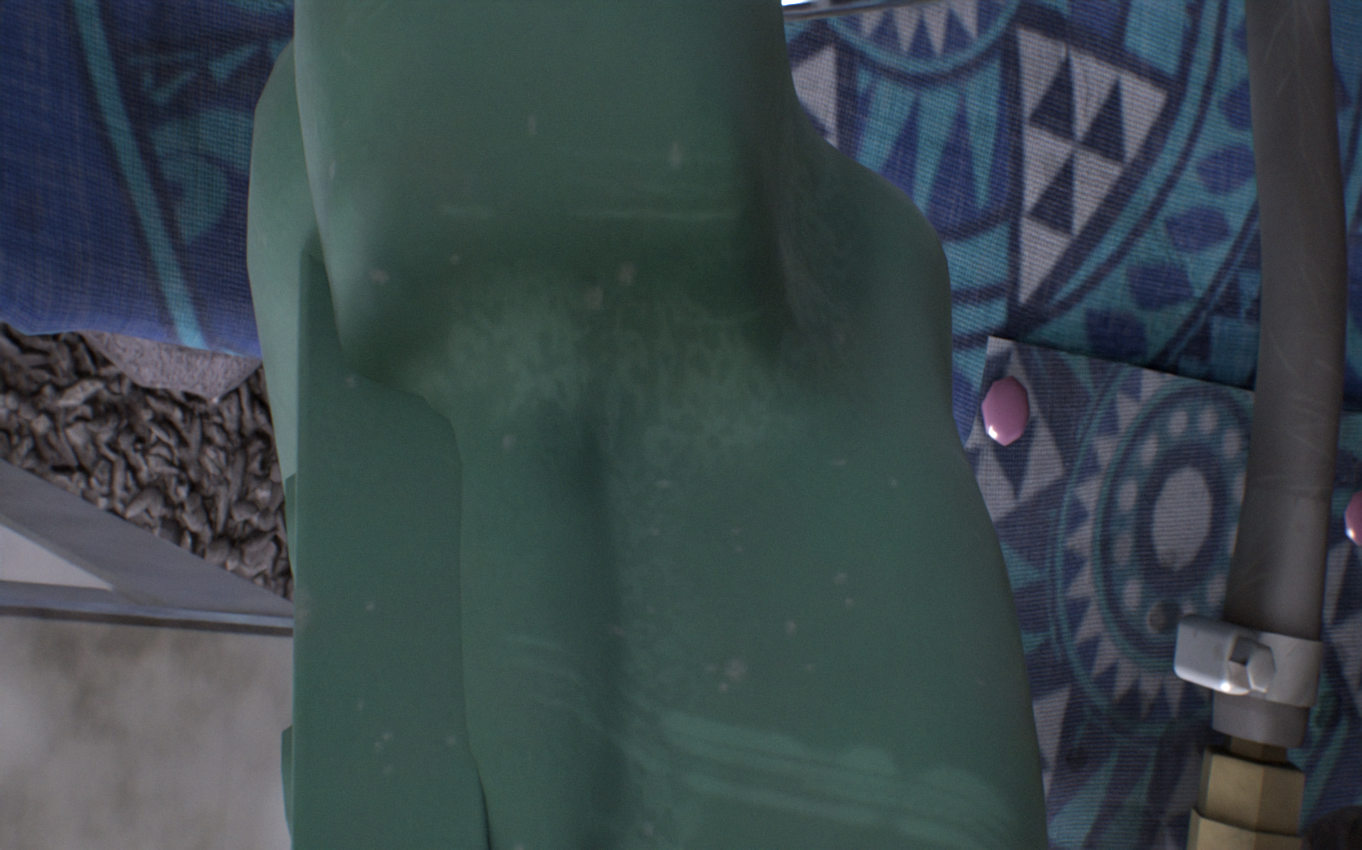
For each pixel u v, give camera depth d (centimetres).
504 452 9.7
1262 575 59.4
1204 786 60.3
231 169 56.1
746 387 10.0
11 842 67.9
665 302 9.9
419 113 9.7
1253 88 61.0
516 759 9.0
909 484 9.8
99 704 68.6
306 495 9.7
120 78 55.0
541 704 9.1
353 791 9.0
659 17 9.8
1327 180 59.9
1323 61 60.6
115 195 55.0
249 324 56.6
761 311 10.0
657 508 9.7
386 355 9.9
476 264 9.8
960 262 63.6
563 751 9.0
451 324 9.8
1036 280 64.6
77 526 81.9
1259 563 59.5
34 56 54.3
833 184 10.5
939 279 10.6
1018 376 64.4
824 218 10.4
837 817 9.1
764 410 10.0
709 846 9.0
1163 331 66.3
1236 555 60.0
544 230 9.7
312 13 10.2
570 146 9.7
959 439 10.2
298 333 10.2
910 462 9.8
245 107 56.1
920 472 9.8
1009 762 9.2
